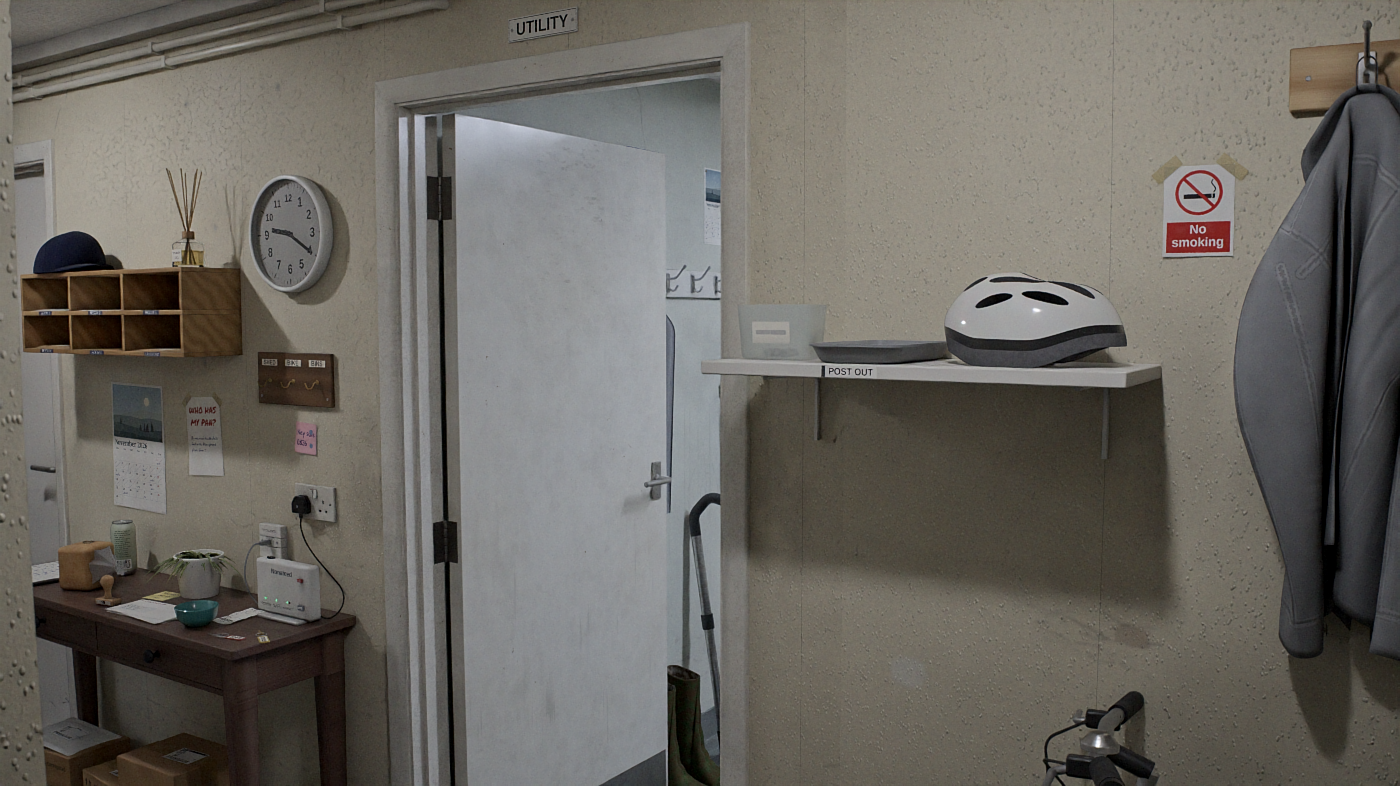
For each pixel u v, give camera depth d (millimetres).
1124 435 1729
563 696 2994
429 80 2429
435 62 2436
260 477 2850
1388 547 1415
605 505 3111
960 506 1877
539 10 2276
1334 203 1488
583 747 3073
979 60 1809
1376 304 1429
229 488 2923
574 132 3221
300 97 2677
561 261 2914
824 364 1696
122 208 3105
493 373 2724
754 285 2056
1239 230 1622
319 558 2749
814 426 2004
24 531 786
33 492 3609
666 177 3633
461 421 2642
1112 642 1758
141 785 2753
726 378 2088
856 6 1914
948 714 1912
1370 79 1500
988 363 1597
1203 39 1629
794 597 2055
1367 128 1467
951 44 1831
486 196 2678
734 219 2052
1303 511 1471
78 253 3010
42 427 3550
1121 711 1635
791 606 2060
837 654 2016
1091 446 1757
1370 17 1512
